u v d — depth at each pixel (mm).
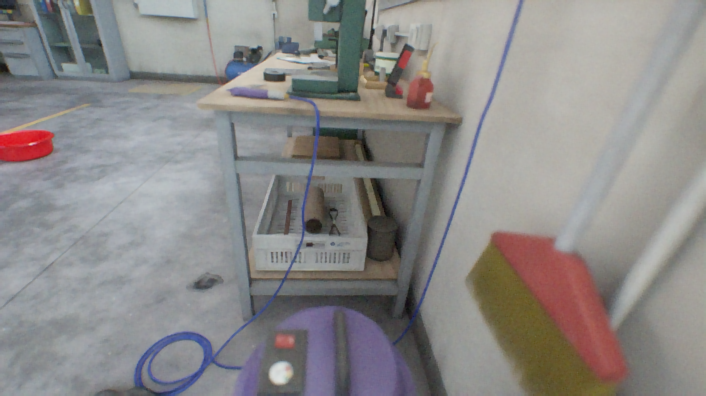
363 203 1701
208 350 1081
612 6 413
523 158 588
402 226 1420
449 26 952
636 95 307
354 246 1162
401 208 1446
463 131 839
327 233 1407
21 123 2969
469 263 785
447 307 909
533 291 436
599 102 430
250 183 2221
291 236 1112
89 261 1425
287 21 5036
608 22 419
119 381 975
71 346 1063
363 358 556
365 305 1318
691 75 322
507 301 493
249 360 633
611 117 411
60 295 1247
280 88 1002
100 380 973
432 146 901
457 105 881
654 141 357
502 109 661
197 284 1351
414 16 1325
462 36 861
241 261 1060
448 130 938
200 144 2820
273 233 1378
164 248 1542
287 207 1565
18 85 4301
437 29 1053
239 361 1062
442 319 942
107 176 2157
